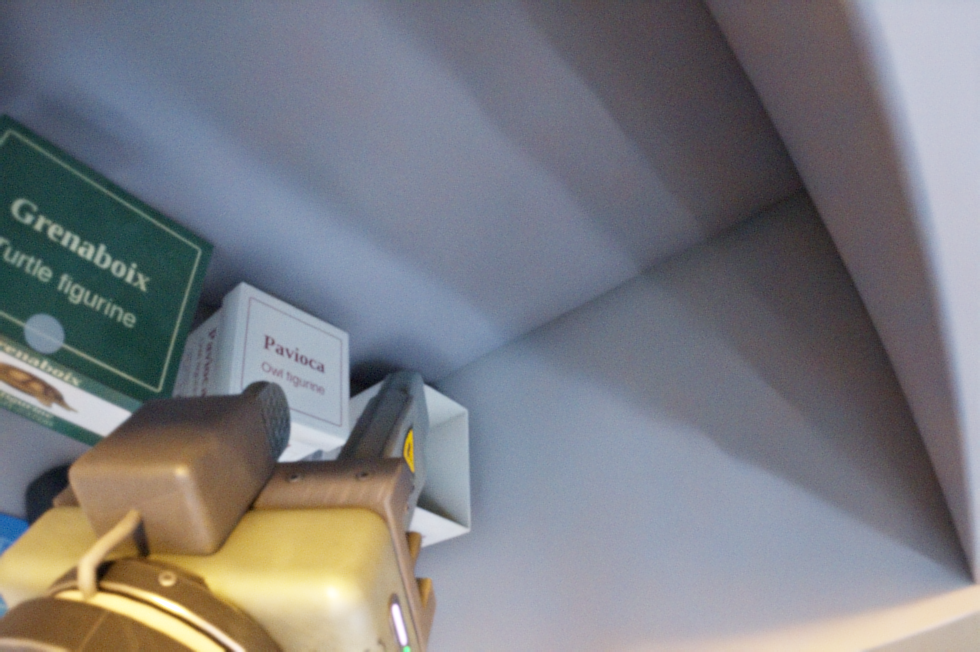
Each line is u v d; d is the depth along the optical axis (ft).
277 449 0.778
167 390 1.279
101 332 1.200
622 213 2.060
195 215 1.905
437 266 2.200
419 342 2.550
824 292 1.820
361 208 1.956
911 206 0.242
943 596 1.288
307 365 1.823
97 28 1.360
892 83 0.188
